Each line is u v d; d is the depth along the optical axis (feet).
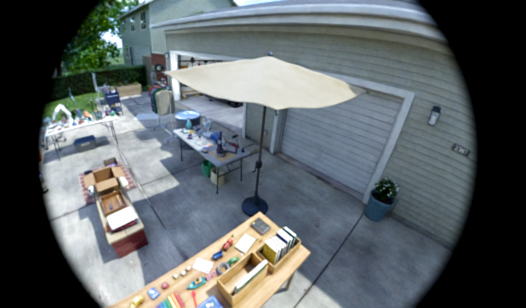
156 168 13.702
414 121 9.085
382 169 10.849
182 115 15.874
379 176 11.085
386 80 9.463
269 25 13.465
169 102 15.891
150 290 4.689
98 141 16.338
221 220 10.204
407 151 9.701
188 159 15.136
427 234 9.882
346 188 13.582
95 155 14.329
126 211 7.873
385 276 7.889
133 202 10.602
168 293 4.756
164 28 22.245
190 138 12.845
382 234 10.071
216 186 12.594
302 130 15.137
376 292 7.247
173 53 25.918
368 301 6.924
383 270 8.161
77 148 14.104
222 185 12.734
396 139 9.863
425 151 9.049
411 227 10.520
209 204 11.140
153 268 7.504
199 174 13.563
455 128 7.759
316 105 5.729
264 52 14.600
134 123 20.504
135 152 15.317
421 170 9.415
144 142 16.926
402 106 9.203
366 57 9.830
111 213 7.896
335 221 10.778
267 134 17.037
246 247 6.240
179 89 28.679
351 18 8.440
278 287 5.232
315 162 15.140
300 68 7.300
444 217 8.967
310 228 10.224
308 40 11.833
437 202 9.118
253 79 5.695
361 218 11.090
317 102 5.992
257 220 7.203
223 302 4.748
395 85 9.252
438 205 9.130
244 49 15.986
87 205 9.859
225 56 17.796
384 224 10.734
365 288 7.426
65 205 9.504
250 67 6.791
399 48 8.562
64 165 12.675
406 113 9.158
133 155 14.898
